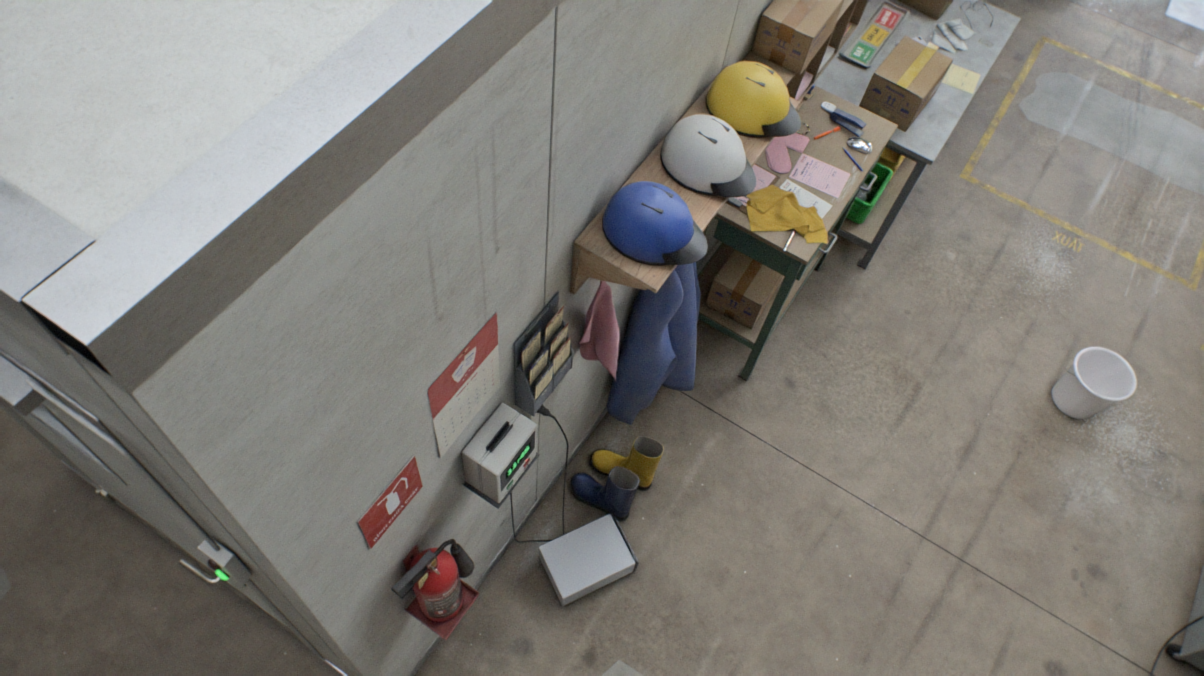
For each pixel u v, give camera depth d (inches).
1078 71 215.98
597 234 91.47
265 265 47.21
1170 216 193.13
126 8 50.47
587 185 85.75
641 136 92.51
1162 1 233.11
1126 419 165.16
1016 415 163.67
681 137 93.42
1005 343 171.97
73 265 41.06
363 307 59.33
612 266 89.95
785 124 99.81
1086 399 158.16
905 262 180.59
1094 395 156.16
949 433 160.53
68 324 39.44
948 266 180.93
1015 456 159.19
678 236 87.80
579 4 63.95
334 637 90.37
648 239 87.41
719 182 93.95
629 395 141.20
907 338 170.75
